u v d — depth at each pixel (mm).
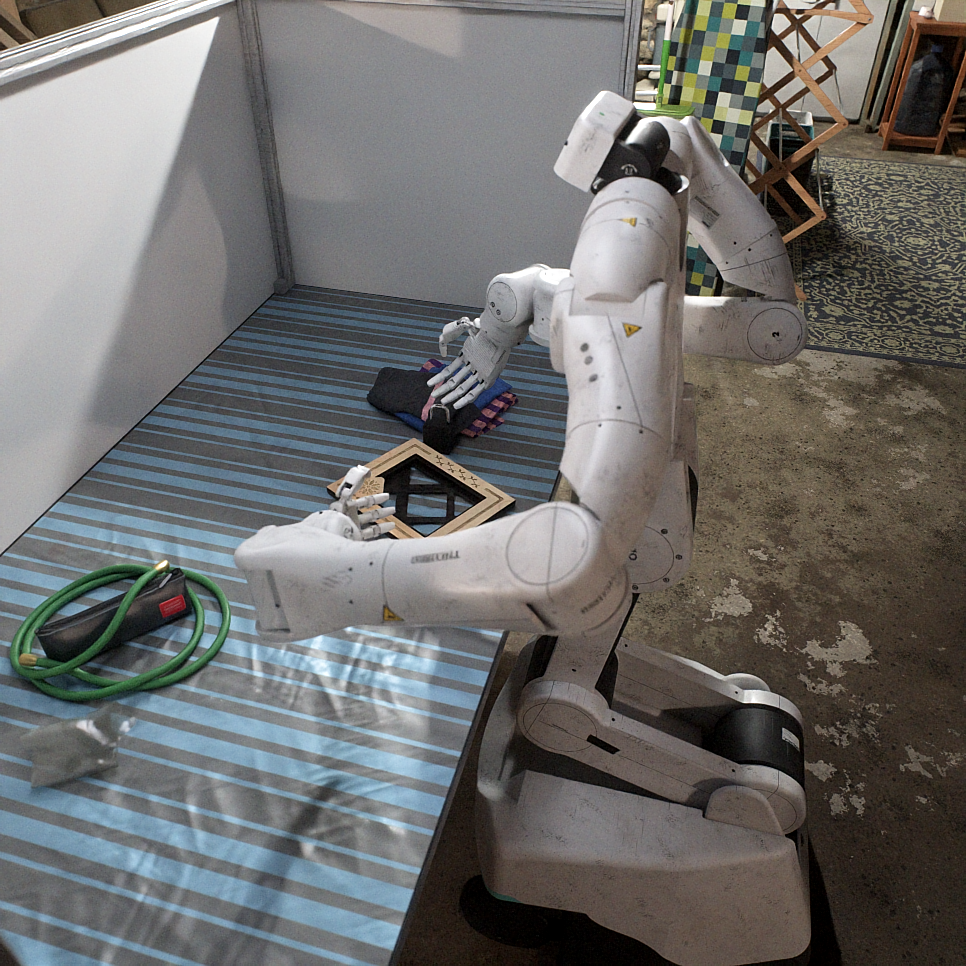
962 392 3232
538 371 1840
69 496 1509
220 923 937
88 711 1155
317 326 1996
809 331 3588
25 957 910
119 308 1576
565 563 683
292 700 1169
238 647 1242
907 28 5287
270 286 2108
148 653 1233
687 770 1447
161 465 1580
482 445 1630
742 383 3279
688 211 1081
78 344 1487
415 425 1647
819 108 5858
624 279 803
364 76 1815
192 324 1811
